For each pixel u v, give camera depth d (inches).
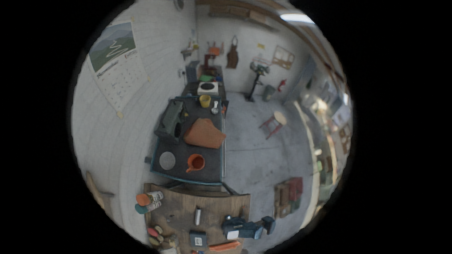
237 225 6.90
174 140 16.91
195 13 24.18
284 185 30.94
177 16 12.60
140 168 12.38
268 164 46.75
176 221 8.17
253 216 23.92
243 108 78.30
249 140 58.91
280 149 52.60
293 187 23.76
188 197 13.27
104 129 4.89
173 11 8.67
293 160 44.59
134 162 11.01
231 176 44.23
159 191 12.66
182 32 22.84
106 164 3.87
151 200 7.96
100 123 4.08
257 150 53.93
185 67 38.83
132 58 7.81
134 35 4.73
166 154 17.12
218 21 32.01
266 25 22.93
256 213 25.11
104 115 4.90
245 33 38.42
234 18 27.81
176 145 19.39
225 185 31.52
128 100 10.17
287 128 64.69
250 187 38.60
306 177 29.71
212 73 52.95
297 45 25.82
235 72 73.38
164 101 24.66
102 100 4.16
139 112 13.89
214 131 20.50
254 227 4.71
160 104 22.49
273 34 30.27
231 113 74.12
